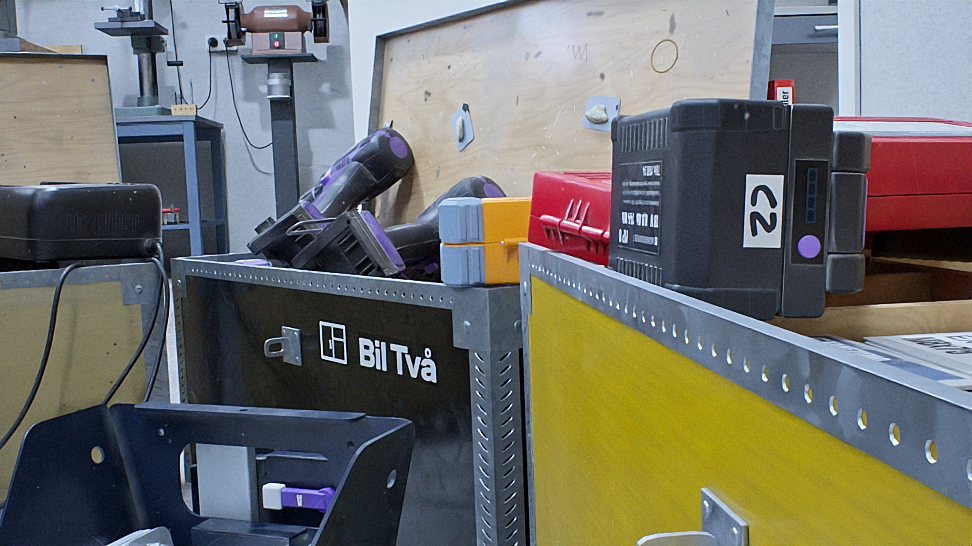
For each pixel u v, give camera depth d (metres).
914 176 0.457
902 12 1.534
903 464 0.187
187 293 1.135
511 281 0.700
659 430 0.354
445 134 1.196
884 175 0.449
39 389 1.058
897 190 0.455
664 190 0.396
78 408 1.077
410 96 1.264
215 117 4.448
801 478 0.235
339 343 0.861
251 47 4.434
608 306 0.419
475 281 0.696
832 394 0.215
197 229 3.893
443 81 1.208
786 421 0.242
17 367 1.048
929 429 0.178
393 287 0.782
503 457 0.701
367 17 2.514
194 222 3.890
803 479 0.234
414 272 1.061
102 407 0.723
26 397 1.053
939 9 1.427
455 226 0.695
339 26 4.452
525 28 1.089
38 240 1.060
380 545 0.633
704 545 0.289
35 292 1.051
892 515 0.193
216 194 4.388
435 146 1.212
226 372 1.064
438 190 1.200
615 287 0.405
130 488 0.728
